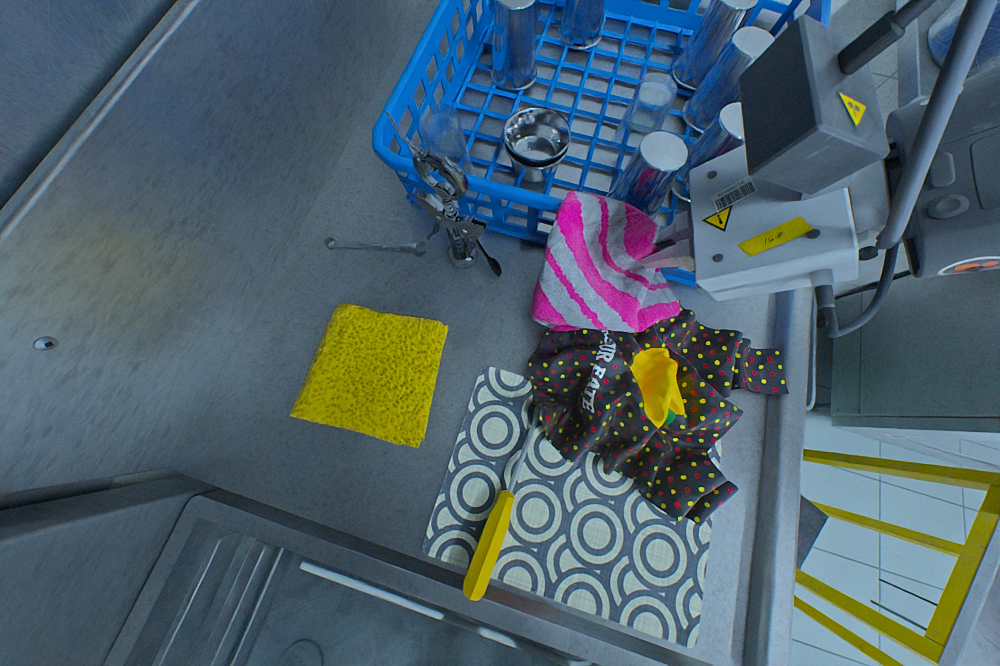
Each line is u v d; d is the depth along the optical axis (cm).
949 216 15.6
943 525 111.1
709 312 40.1
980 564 43.7
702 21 42.7
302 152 39.5
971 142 15.1
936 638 42.4
